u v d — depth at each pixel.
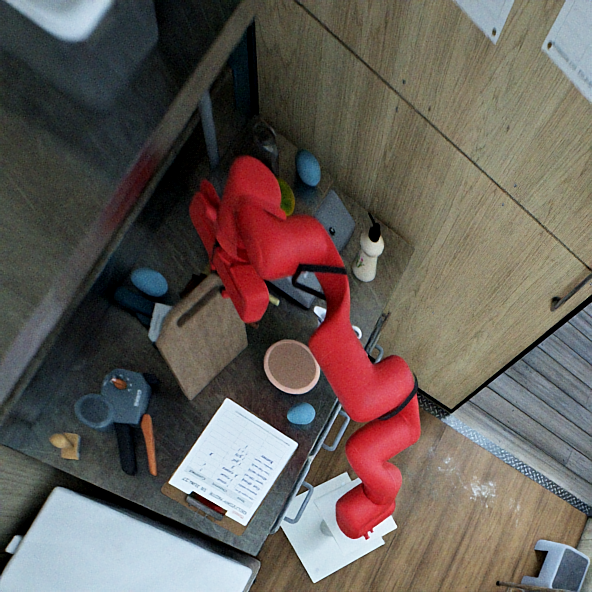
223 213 0.616
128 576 1.031
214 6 0.545
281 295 1.105
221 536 1.058
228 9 0.551
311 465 2.008
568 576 2.276
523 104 0.874
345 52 0.923
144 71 0.518
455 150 1.014
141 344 0.995
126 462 0.955
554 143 0.915
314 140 1.144
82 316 0.906
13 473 0.965
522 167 0.986
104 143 0.504
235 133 1.064
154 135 0.523
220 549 1.382
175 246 1.019
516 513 2.415
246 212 0.579
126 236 0.915
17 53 0.475
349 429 2.072
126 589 1.029
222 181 0.959
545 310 1.346
